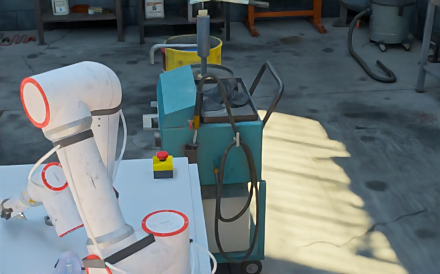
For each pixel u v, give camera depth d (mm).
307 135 4402
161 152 2230
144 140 4359
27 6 6716
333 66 5664
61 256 1736
